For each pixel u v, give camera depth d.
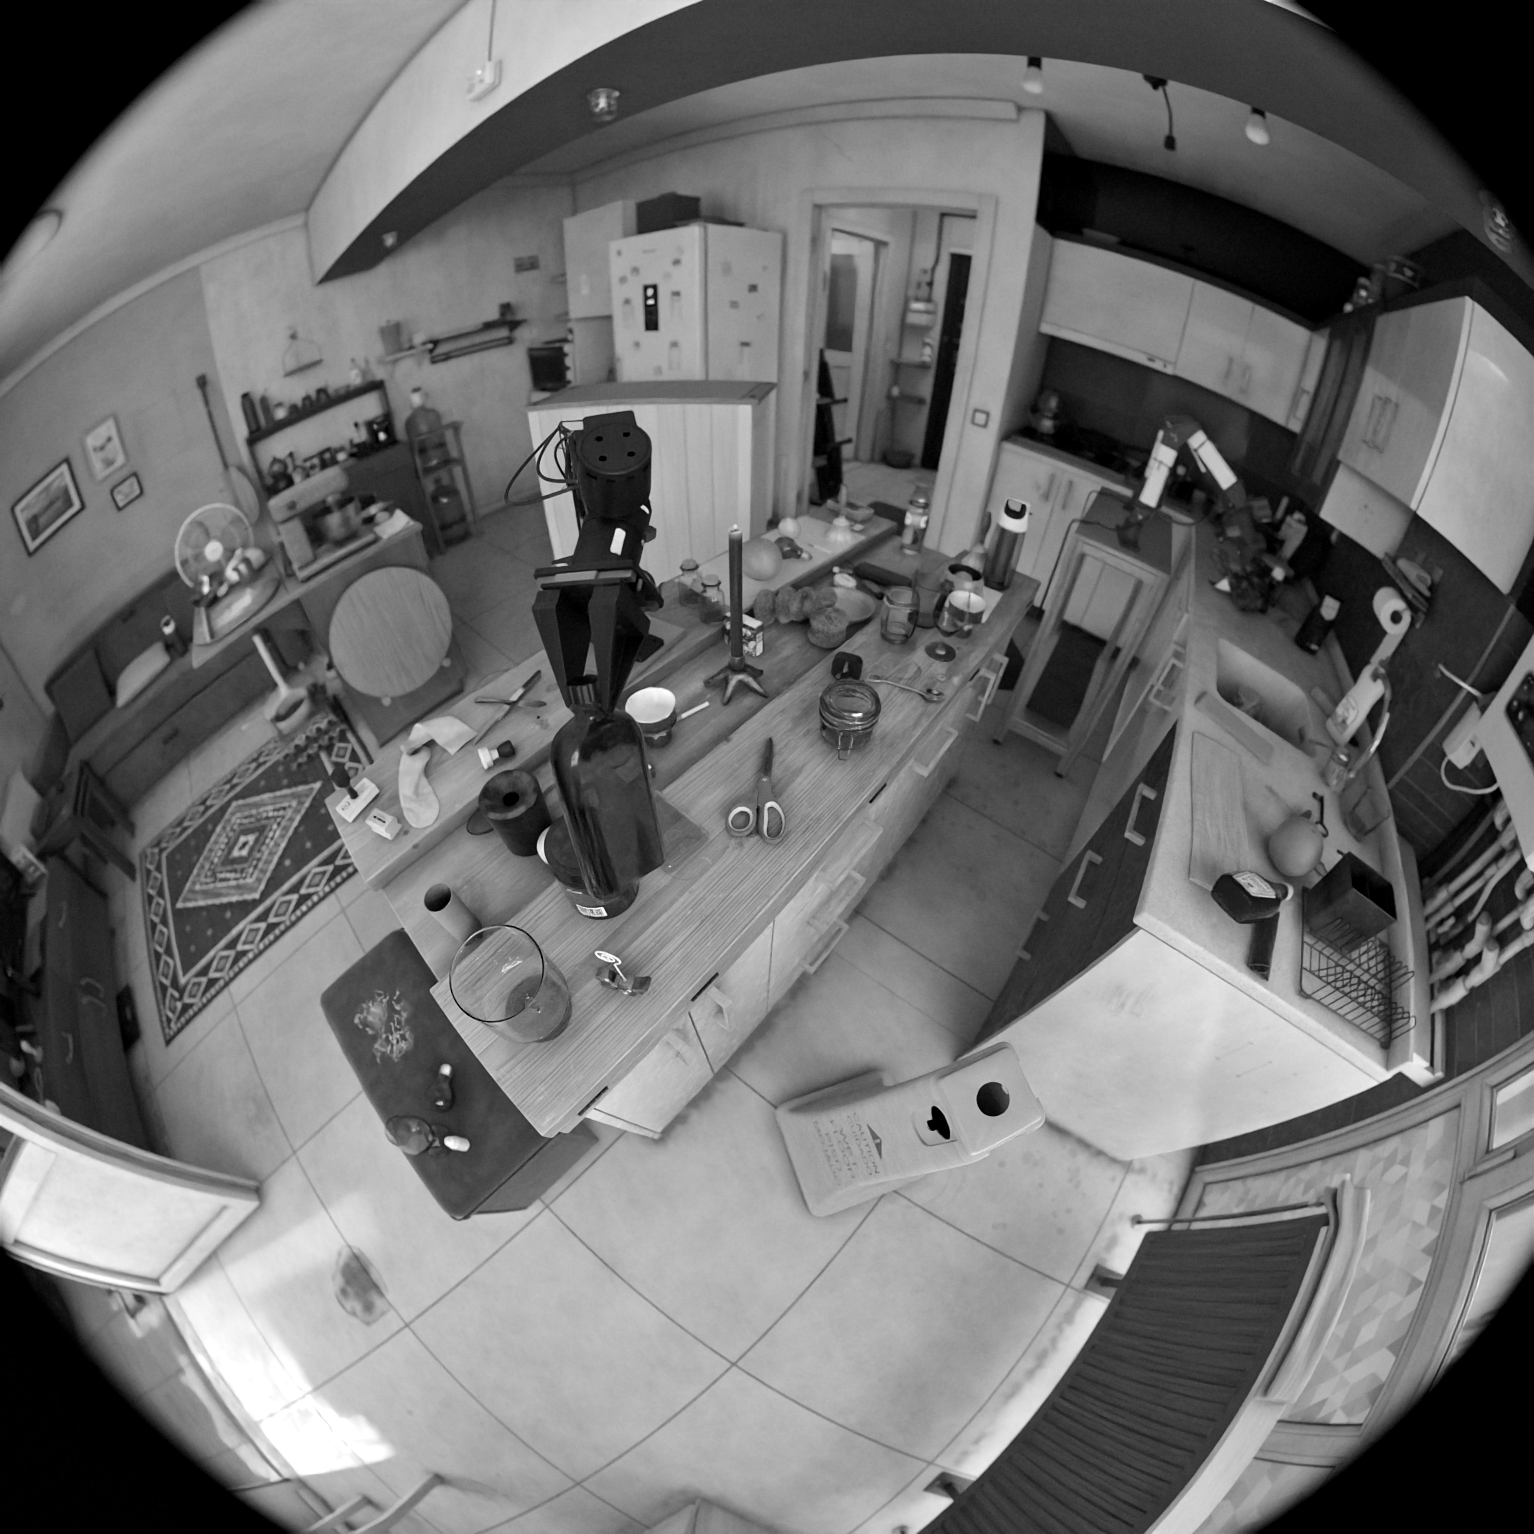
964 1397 0.615
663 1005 0.586
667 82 0.563
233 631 1.227
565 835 0.605
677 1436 0.553
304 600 1.407
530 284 2.733
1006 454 2.297
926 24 0.288
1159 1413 0.265
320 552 1.494
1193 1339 0.378
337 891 1.488
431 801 0.765
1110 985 0.719
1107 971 0.708
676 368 2.265
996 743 2.074
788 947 1.048
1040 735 1.925
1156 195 1.235
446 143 0.645
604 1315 0.781
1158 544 1.450
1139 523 1.362
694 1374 0.690
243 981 1.191
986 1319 0.771
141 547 1.545
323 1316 0.555
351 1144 0.953
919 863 1.697
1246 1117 0.628
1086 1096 0.944
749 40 0.395
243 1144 0.829
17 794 0.746
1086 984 0.757
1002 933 1.524
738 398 1.573
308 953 1.317
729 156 1.813
